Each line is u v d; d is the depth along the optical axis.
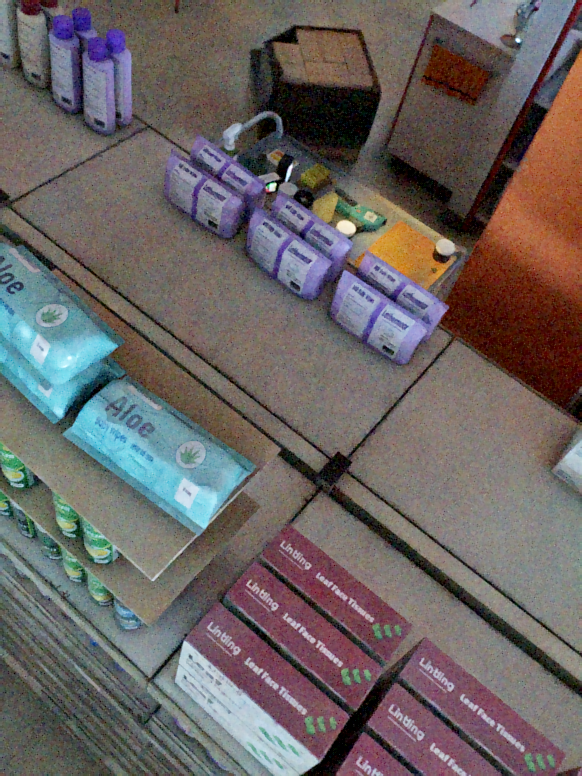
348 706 0.877
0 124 1.678
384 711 0.874
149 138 1.738
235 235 1.601
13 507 1.065
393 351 1.448
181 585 0.971
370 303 1.424
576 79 1.594
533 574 1.254
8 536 1.140
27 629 1.649
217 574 1.161
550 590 1.242
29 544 1.138
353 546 1.227
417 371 1.467
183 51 4.662
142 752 1.608
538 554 1.277
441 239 2.637
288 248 1.475
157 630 1.097
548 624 1.206
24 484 0.994
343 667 0.895
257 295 1.512
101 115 1.672
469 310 2.162
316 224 1.517
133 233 1.553
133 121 1.764
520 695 1.132
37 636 1.704
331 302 1.490
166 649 1.083
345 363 1.448
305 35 4.159
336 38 4.196
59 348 0.814
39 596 1.416
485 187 3.858
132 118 1.770
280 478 1.278
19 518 1.084
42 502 1.004
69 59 1.630
